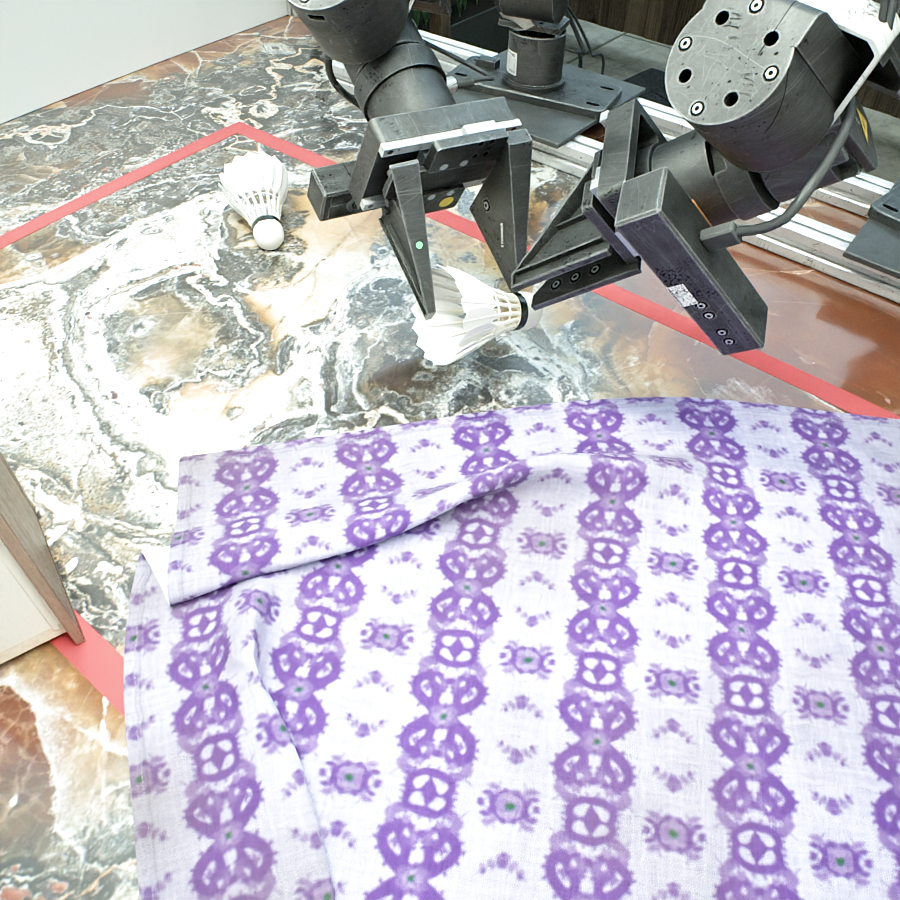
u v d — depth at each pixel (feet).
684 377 1.913
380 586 1.487
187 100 2.960
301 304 2.084
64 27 2.834
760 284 2.189
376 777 1.241
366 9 1.416
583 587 1.493
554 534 1.577
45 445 1.723
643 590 1.490
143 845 1.160
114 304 2.075
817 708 1.329
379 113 1.609
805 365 1.954
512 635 1.421
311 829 1.155
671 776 1.249
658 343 2.000
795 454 1.738
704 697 1.343
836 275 2.210
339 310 2.069
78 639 1.380
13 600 1.261
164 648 1.388
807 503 1.642
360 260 2.228
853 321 2.083
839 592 1.492
